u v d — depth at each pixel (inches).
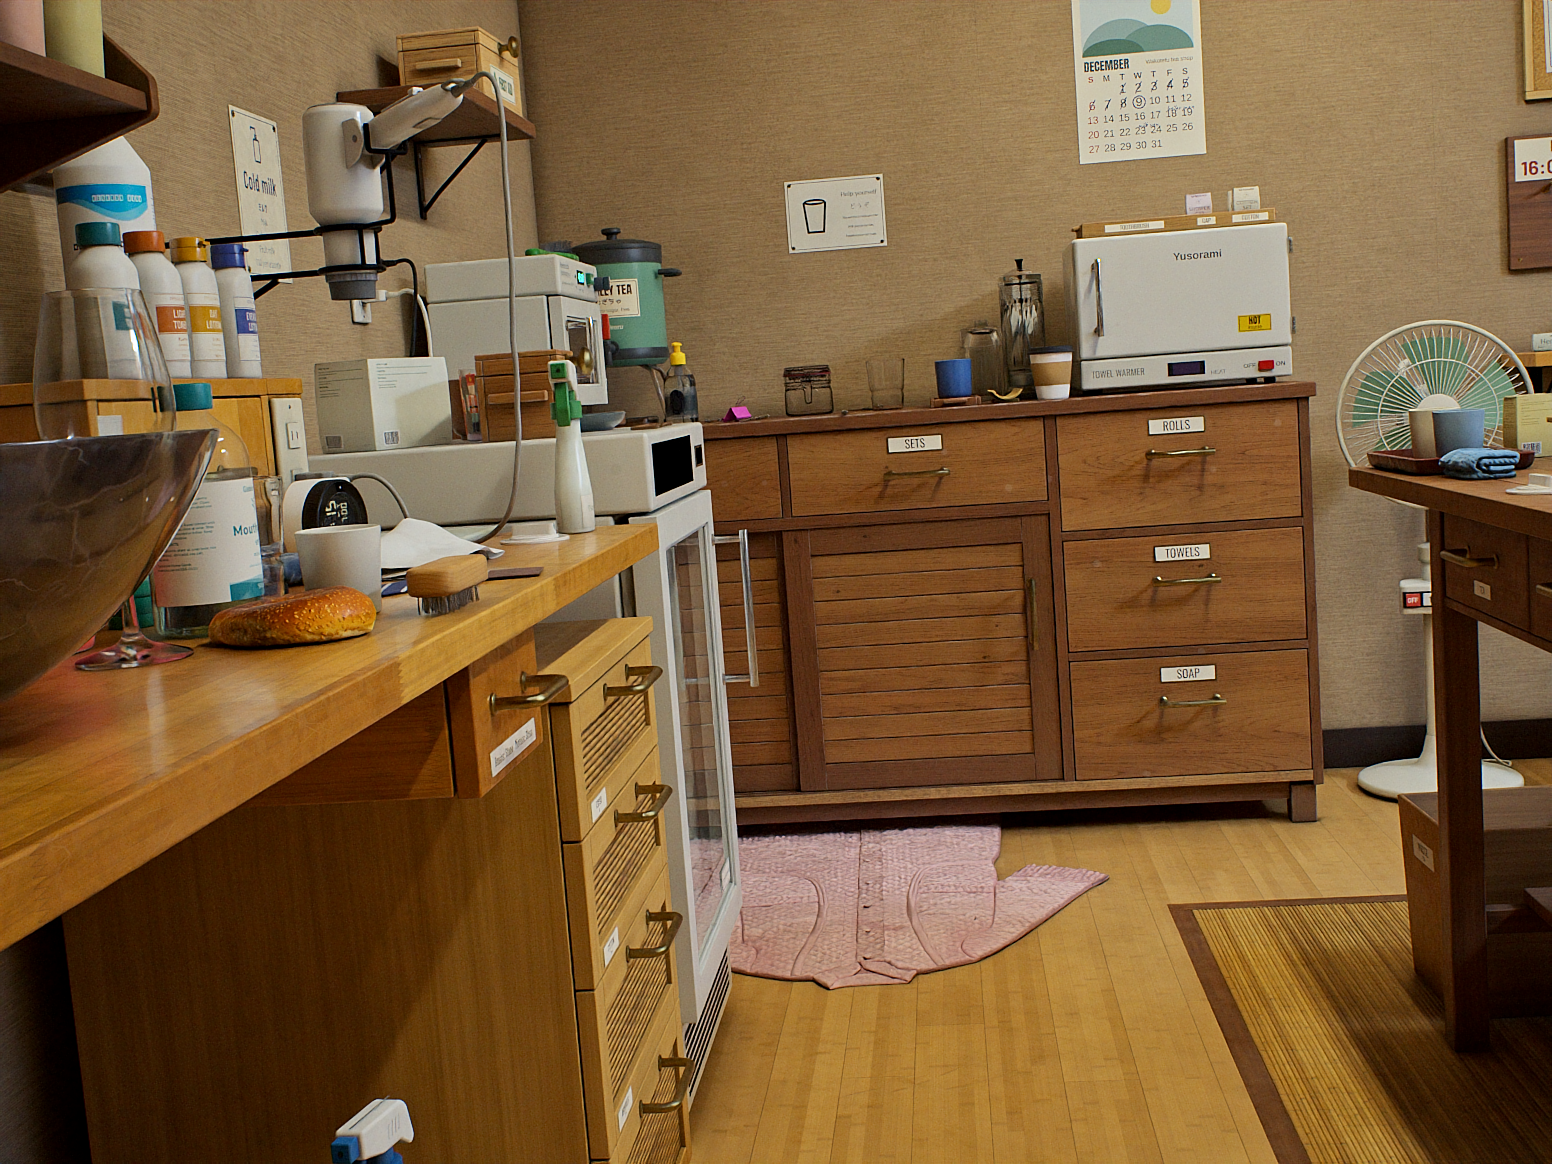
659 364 144.88
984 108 139.91
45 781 27.49
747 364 144.18
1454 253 137.77
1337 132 137.53
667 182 143.03
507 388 79.28
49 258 64.39
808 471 127.47
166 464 29.86
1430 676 133.15
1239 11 137.15
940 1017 94.03
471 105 99.31
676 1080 72.78
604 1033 58.56
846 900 115.54
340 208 69.03
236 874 58.22
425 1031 58.24
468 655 44.41
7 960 58.68
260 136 85.45
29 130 53.49
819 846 128.86
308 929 58.20
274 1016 58.69
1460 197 137.22
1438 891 89.24
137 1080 59.46
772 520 128.15
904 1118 81.52
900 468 126.79
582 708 58.30
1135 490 125.36
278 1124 59.15
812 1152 78.63
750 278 143.31
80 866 24.38
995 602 127.71
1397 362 139.18
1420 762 134.19
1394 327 138.88
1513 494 71.03
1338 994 93.11
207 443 31.67
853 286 142.59
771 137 141.79
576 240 144.32
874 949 104.97
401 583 54.48
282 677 36.91
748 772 131.67
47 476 27.04
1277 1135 76.86
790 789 131.52
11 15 46.84
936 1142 78.72
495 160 131.99
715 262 143.43
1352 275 138.71
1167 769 127.54
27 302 62.63
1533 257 136.62
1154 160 139.12
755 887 119.51
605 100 142.72
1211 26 137.49
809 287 142.94
